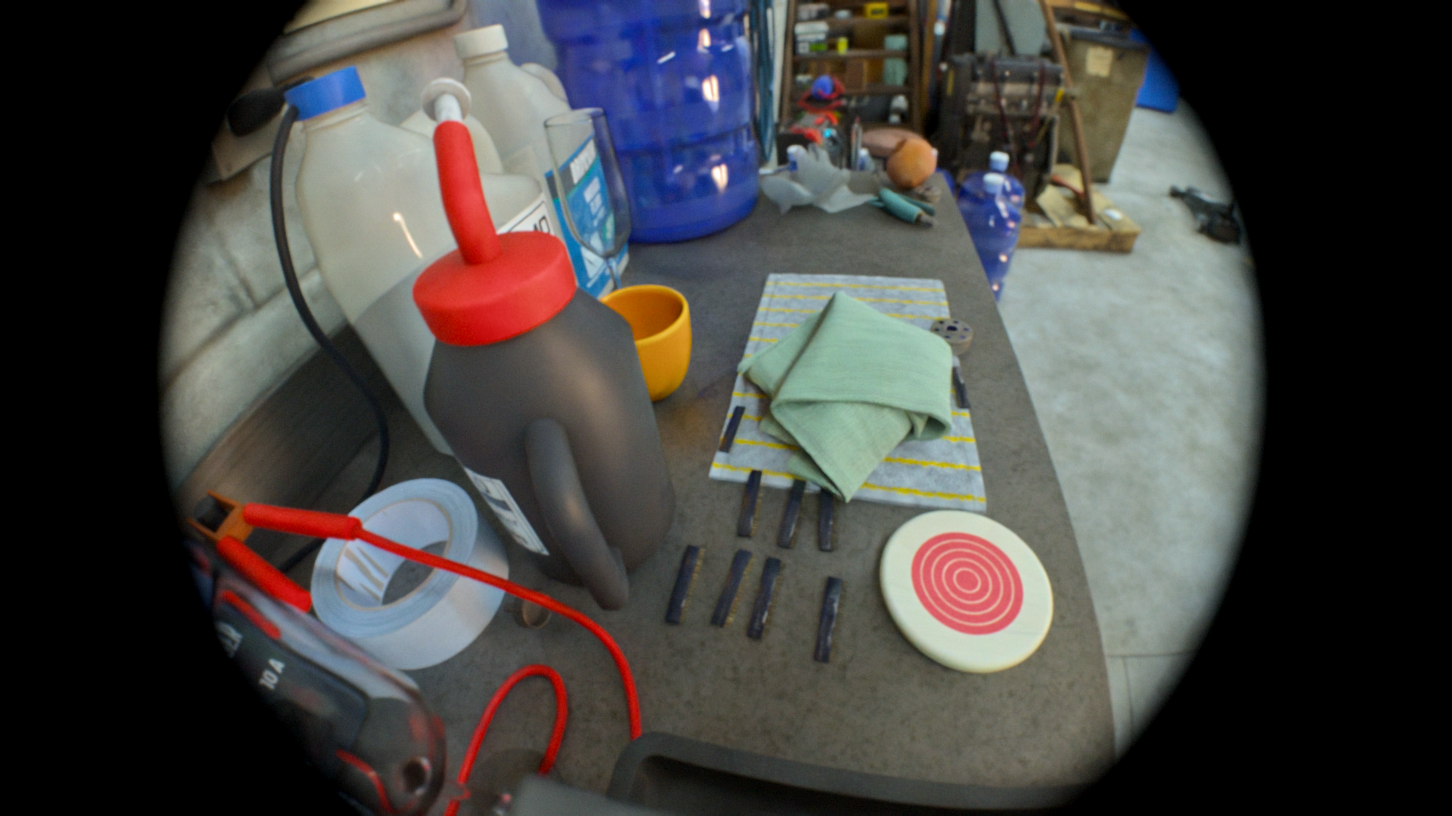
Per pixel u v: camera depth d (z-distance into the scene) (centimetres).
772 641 26.9
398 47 43.6
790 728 23.4
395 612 24.9
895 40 444.3
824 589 28.9
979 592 26.5
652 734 22.2
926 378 34.3
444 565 23.1
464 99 22.8
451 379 20.5
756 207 73.5
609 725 24.3
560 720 24.2
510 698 25.7
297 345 37.9
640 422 25.3
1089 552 109.0
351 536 21.9
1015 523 30.4
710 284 57.5
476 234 19.2
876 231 63.4
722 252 63.4
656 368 38.3
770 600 28.5
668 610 28.7
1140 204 249.4
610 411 22.6
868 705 23.8
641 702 25.1
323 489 38.7
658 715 24.5
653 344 36.7
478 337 19.2
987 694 23.2
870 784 19.6
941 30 306.3
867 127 320.5
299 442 36.4
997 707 22.7
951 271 54.2
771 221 69.1
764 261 60.3
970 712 22.7
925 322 46.9
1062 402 146.2
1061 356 162.0
